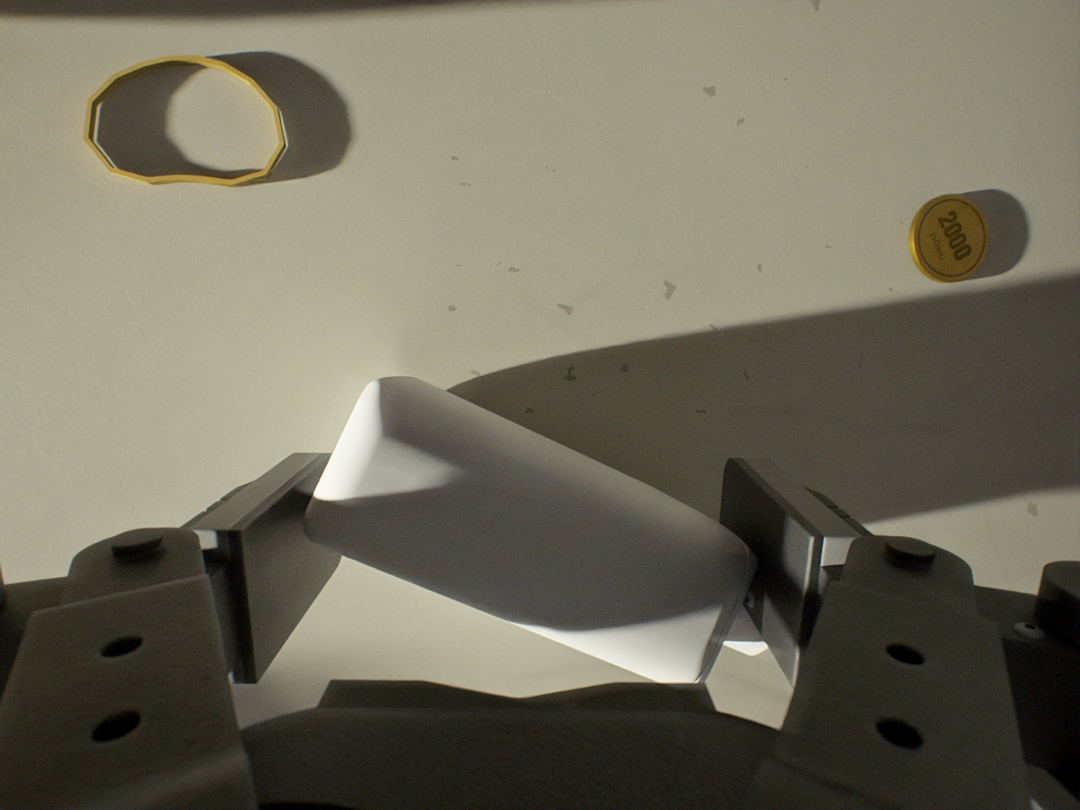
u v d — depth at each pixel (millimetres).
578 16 145
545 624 88
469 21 141
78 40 129
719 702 163
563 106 146
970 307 168
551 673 154
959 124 164
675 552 90
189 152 133
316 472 102
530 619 88
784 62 155
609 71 147
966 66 163
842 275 161
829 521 82
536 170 146
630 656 91
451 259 144
